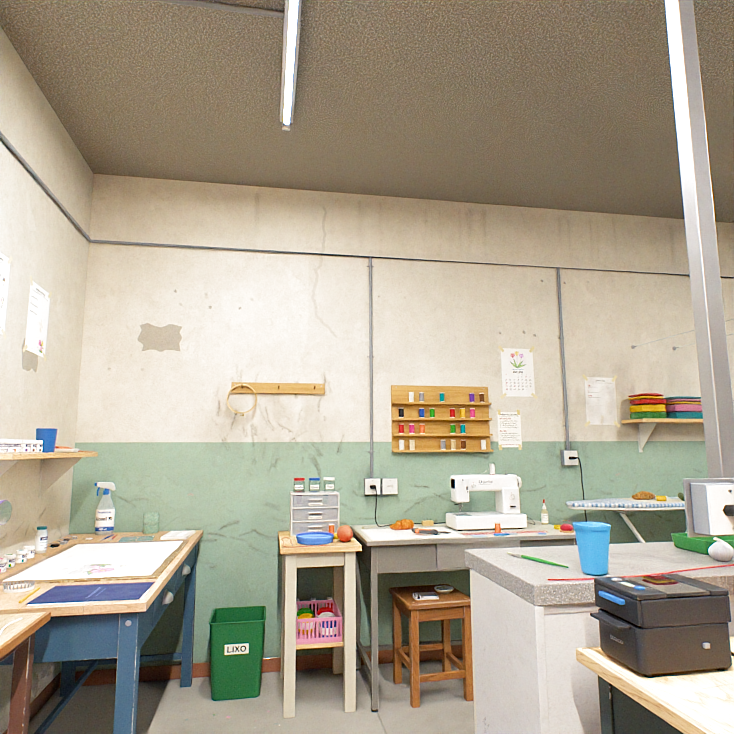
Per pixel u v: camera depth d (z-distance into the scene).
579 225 3.595
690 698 0.793
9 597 1.582
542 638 1.040
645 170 3.083
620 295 3.575
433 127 2.661
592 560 1.118
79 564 2.006
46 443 2.168
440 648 2.814
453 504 3.187
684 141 1.137
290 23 1.914
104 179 3.097
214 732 2.272
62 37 2.069
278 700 2.559
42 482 2.444
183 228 3.136
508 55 2.175
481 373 3.331
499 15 1.974
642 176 3.152
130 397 2.958
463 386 3.289
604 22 2.009
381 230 3.347
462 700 2.550
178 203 3.151
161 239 3.106
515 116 2.576
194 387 3.024
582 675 1.055
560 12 1.962
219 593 2.900
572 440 3.374
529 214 3.541
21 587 1.646
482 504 3.218
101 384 2.942
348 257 3.285
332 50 2.143
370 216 3.347
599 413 3.431
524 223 3.526
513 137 2.750
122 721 1.499
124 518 2.870
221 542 2.937
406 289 3.322
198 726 2.322
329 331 3.202
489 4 1.925
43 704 2.515
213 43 2.103
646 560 1.272
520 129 2.681
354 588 2.516
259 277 3.174
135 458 2.920
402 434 3.136
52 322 2.547
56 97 2.421
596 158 2.953
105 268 3.030
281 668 2.813
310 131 2.689
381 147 2.835
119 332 2.995
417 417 3.212
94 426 2.907
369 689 2.671
